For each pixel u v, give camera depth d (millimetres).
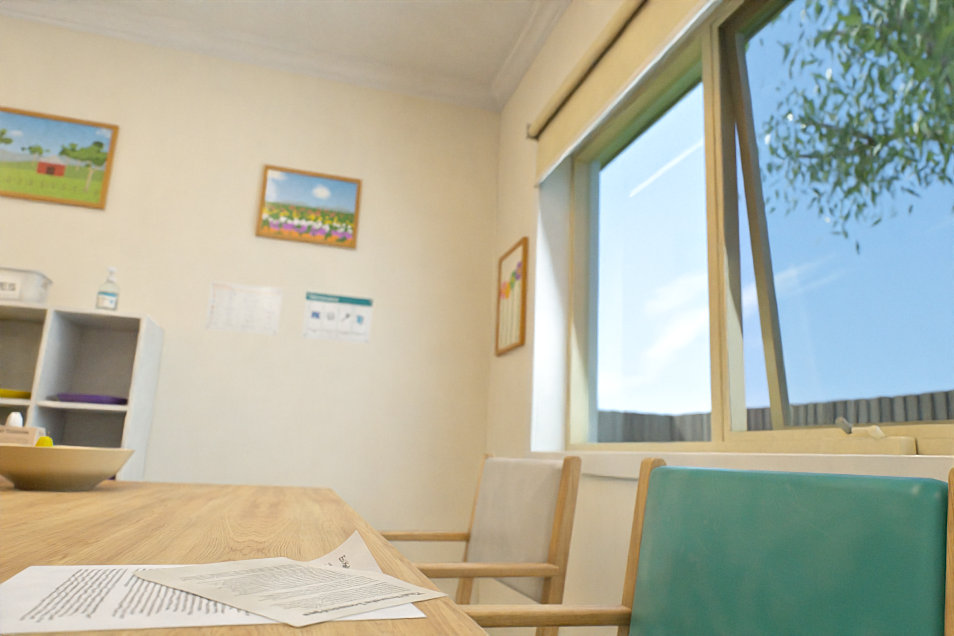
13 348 2522
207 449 2664
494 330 3040
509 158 3092
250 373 2765
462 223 3164
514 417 2643
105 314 2321
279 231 2898
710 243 1679
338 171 3039
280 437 2751
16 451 1248
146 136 2827
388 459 2858
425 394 2958
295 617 412
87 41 2832
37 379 2225
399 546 2803
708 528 773
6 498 1096
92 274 2666
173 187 2819
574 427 2407
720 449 1555
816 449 1273
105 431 2556
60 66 2782
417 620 424
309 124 3042
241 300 2809
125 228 2734
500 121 3316
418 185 3137
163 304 2720
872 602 540
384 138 3134
